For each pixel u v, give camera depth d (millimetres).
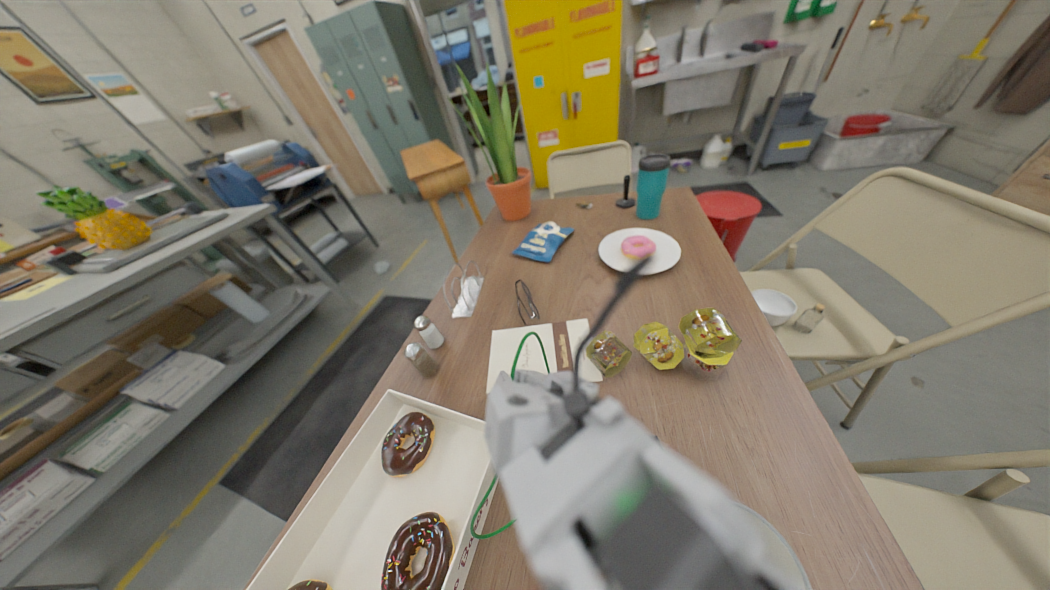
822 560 259
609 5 1838
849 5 1879
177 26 3028
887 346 652
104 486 1023
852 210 731
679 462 85
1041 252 458
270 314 1724
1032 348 943
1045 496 694
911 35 1908
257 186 1760
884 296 1202
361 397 1342
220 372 1391
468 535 294
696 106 2046
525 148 4492
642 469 95
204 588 893
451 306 660
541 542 82
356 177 4035
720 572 61
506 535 319
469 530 295
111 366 1445
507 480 107
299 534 329
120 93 2670
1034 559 393
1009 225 499
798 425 343
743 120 2458
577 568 72
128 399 1686
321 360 1607
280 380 1549
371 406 490
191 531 1034
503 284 686
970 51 1710
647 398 405
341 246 2349
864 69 2071
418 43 2600
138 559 997
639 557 67
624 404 405
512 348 525
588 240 762
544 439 122
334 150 3787
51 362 875
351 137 3511
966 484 736
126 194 2523
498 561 303
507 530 322
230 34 2963
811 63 2113
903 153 1918
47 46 1181
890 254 643
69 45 2416
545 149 2610
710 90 1960
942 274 556
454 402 463
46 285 1094
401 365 549
